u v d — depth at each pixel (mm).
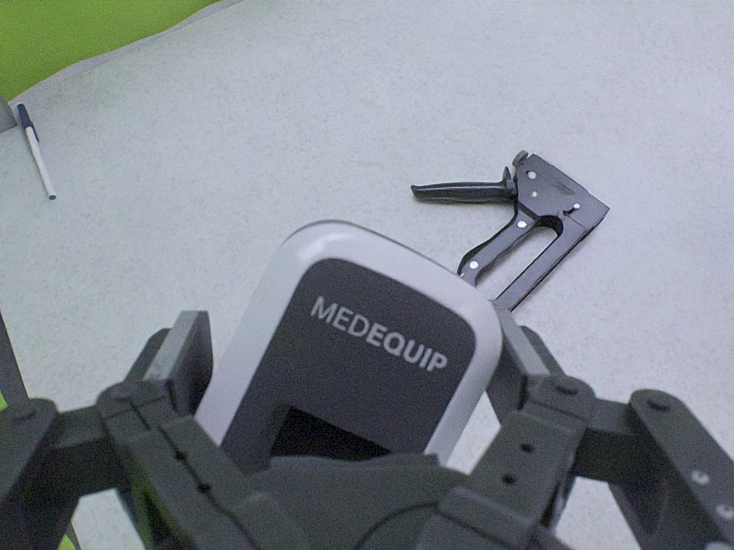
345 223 137
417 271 133
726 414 446
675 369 464
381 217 541
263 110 608
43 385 480
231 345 132
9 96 628
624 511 116
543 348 145
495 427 450
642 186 545
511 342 139
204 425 132
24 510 108
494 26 652
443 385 134
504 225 532
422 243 527
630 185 546
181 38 664
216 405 131
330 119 598
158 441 93
